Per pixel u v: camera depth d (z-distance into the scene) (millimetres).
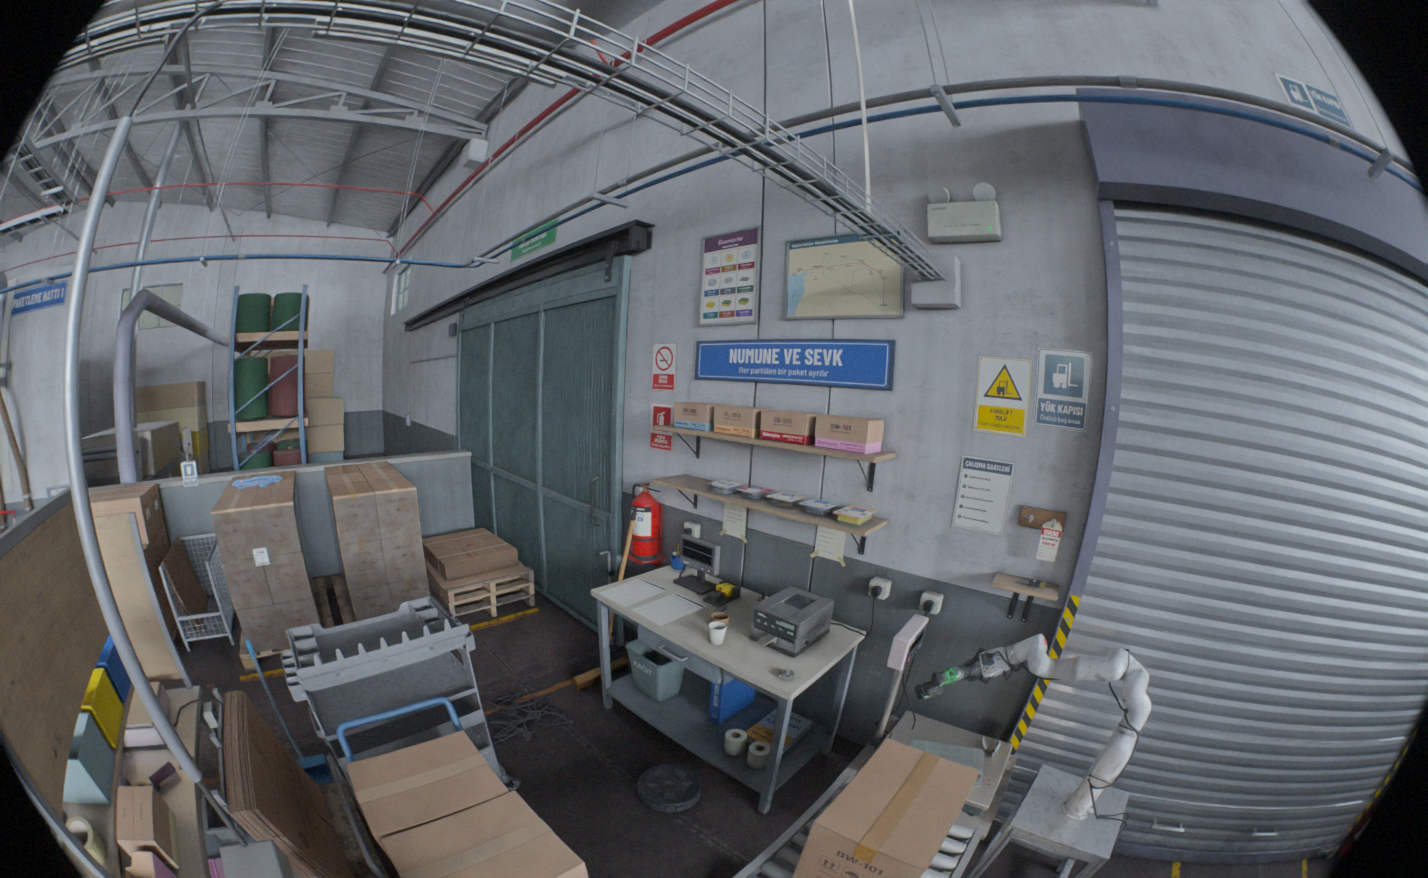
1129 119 803
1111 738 881
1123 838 945
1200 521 988
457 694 1466
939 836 723
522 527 4019
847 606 2042
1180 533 1040
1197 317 941
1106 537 1246
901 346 1775
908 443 1799
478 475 4675
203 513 2366
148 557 1587
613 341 2866
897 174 1655
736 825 1623
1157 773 940
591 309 2999
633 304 2854
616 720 2355
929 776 936
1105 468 1213
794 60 1853
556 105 3193
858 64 1015
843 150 1796
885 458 1746
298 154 4426
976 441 1607
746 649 1818
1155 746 981
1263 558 779
